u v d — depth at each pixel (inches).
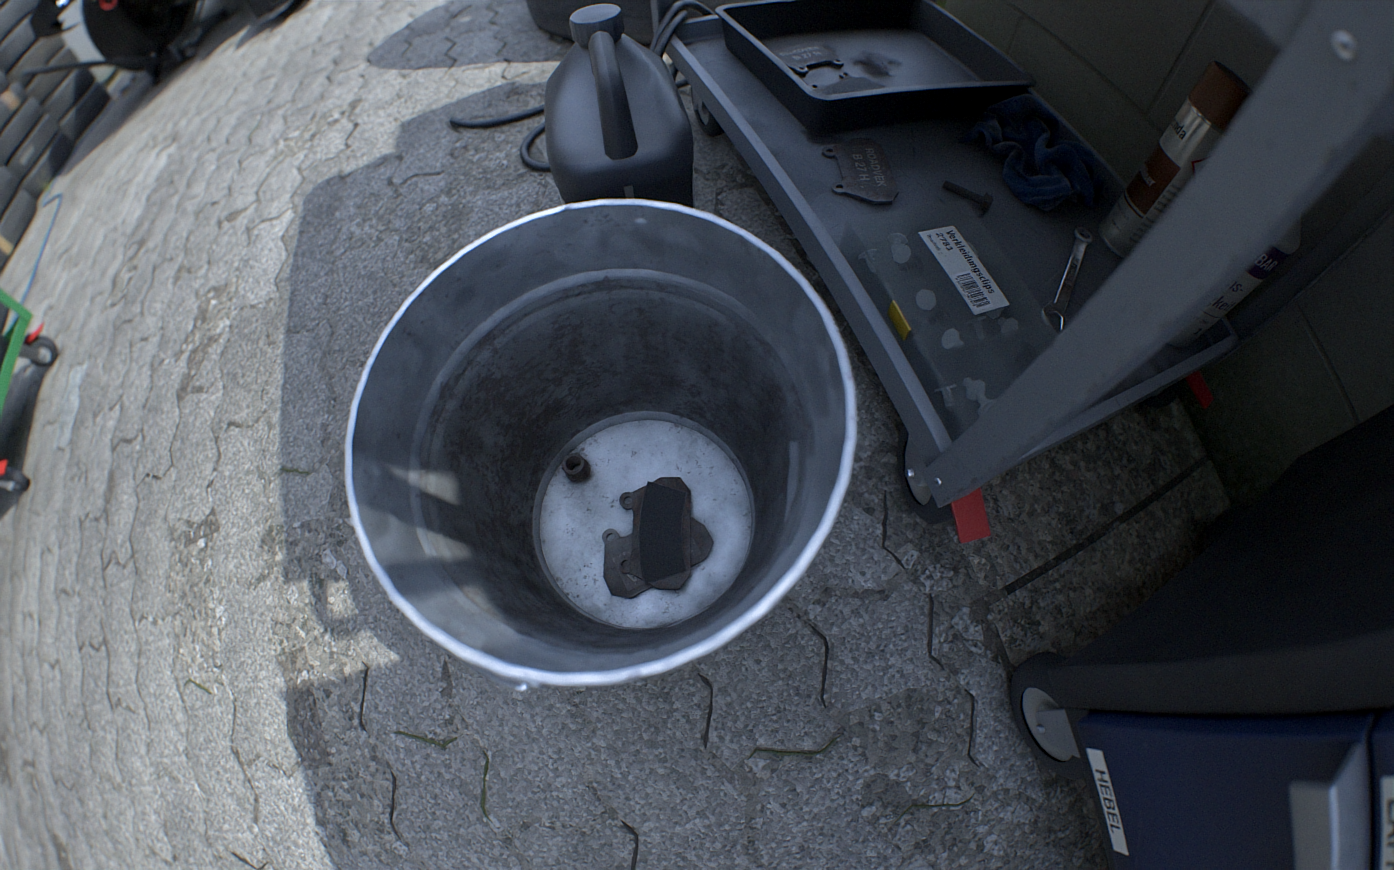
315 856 14.81
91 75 51.64
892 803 15.88
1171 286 5.22
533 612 14.08
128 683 16.90
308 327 23.97
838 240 17.81
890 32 23.91
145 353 24.74
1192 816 6.05
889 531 19.42
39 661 16.55
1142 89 15.73
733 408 17.54
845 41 23.24
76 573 19.07
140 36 44.21
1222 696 5.86
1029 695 15.35
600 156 14.38
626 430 20.94
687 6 21.76
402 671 17.92
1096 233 18.26
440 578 11.20
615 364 17.74
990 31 22.61
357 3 44.77
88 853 12.15
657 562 18.56
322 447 21.39
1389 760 2.07
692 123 28.03
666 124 14.55
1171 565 18.20
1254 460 16.97
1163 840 6.82
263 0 42.89
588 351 16.83
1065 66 19.29
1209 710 6.16
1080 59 18.13
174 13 53.20
